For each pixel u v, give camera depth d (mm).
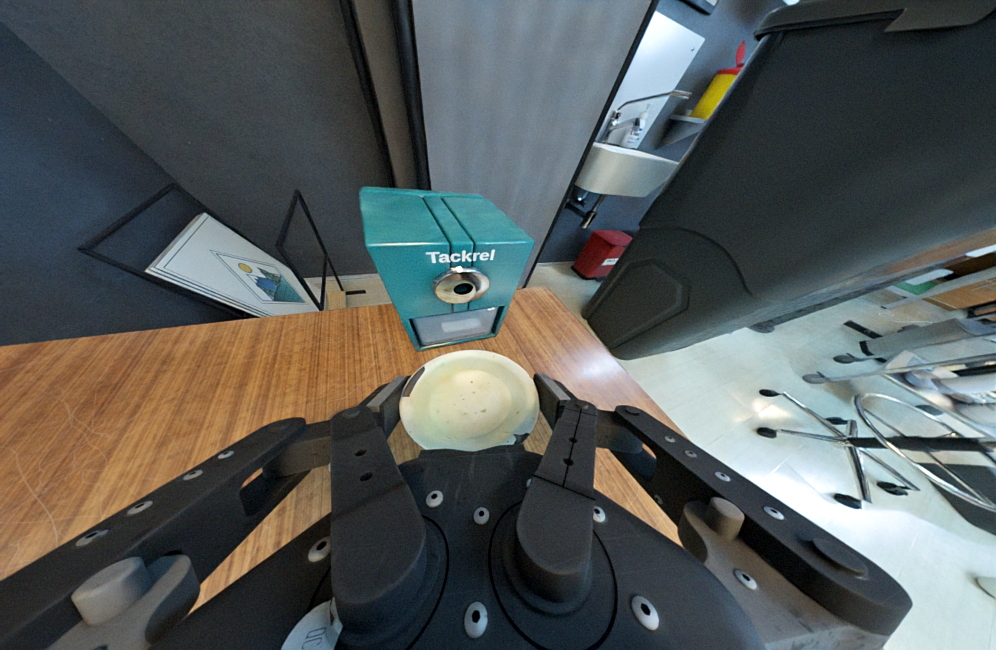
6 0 387
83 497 82
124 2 418
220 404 110
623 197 1275
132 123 539
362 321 161
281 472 65
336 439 62
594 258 1441
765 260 480
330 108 618
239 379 120
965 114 274
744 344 1367
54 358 112
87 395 104
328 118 634
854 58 329
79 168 444
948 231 317
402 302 95
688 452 60
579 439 59
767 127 426
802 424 1006
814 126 377
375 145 720
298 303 815
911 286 2147
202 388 114
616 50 425
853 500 755
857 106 337
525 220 729
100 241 388
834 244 391
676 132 970
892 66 306
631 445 79
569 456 52
